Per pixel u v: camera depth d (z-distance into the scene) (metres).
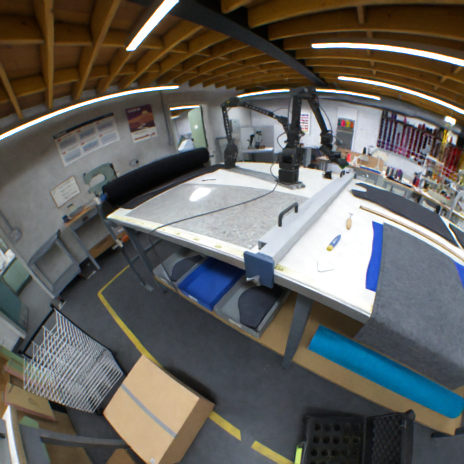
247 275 0.462
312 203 0.580
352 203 0.695
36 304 1.719
